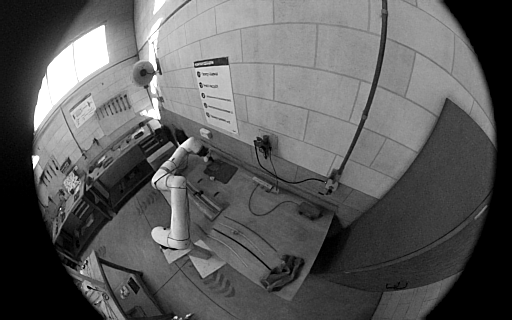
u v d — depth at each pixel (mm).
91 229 863
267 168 1119
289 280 557
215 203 1009
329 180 741
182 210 737
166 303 668
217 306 822
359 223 768
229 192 1104
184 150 1097
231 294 972
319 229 841
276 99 699
